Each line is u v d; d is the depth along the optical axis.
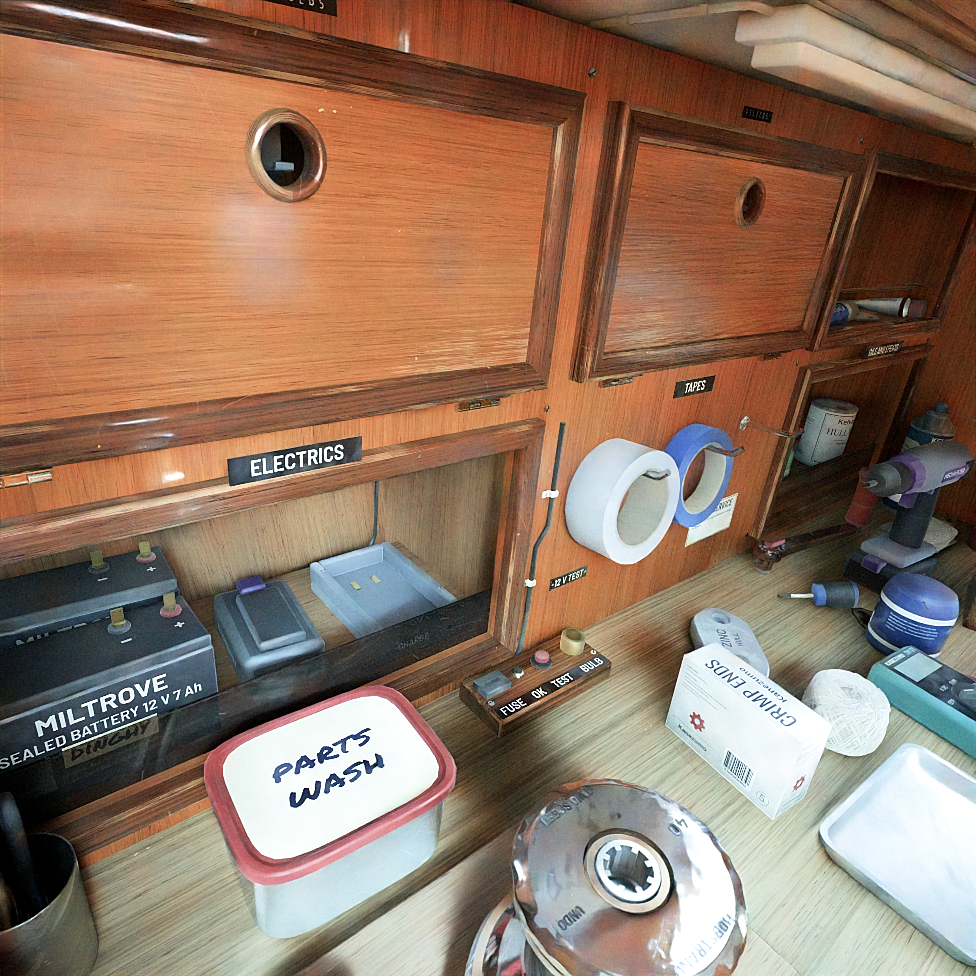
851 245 0.781
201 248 0.342
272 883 0.392
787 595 0.851
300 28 0.330
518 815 0.529
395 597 0.694
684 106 0.540
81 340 0.324
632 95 0.501
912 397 1.125
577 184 0.501
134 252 0.324
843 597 0.824
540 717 0.628
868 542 0.902
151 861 0.468
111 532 0.368
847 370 0.912
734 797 0.564
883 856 0.522
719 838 0.526
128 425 0.347
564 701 0.645
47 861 0.403
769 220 0.656
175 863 0.468
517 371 0.510
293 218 0.366
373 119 0.372
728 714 0.565
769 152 0.602
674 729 0.623
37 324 0.311
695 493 0.765
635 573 0.786
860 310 1.112
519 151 0.441
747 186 0.605
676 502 0.673
